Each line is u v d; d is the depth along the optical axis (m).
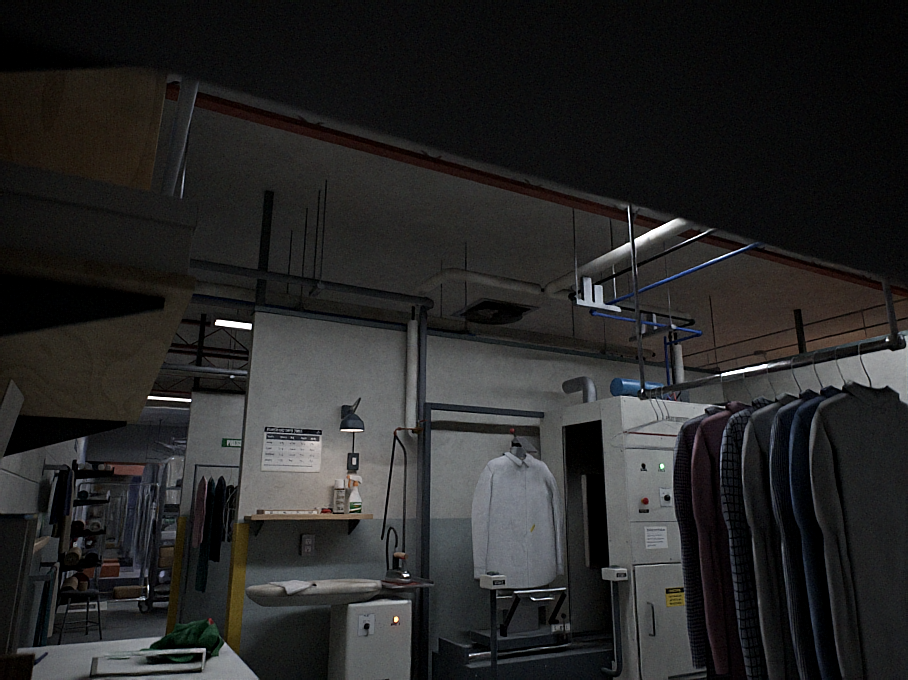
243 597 3.414
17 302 0.745
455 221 4.462
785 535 1.441
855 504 1.412
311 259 5.147
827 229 0.281
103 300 0.788
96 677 1.493
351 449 3.881
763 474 1.575
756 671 1.495
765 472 1.572
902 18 0.160
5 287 0.743
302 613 3.541
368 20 0.161
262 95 0.190
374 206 4.241
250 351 3.779
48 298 0.761
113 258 0.780
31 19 0.160
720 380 1.936
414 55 0.173
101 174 1.198
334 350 3.971
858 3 0.155
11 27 0.163
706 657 1.629
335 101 0.193
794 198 0.253
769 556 1.508
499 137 0.211
